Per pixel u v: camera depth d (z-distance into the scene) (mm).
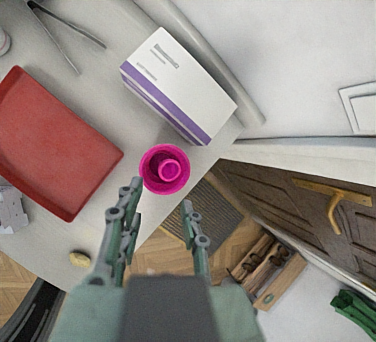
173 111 250
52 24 229
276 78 234
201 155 362
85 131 281
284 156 363
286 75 217
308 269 1287
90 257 320
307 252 1023
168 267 1403
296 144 291
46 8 218
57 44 227
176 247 1393
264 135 386
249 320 59
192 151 354
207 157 368
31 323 389
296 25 151
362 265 517
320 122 235
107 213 113
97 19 253
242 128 385
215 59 277
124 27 271
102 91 281
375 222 288
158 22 279
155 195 344
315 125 248
